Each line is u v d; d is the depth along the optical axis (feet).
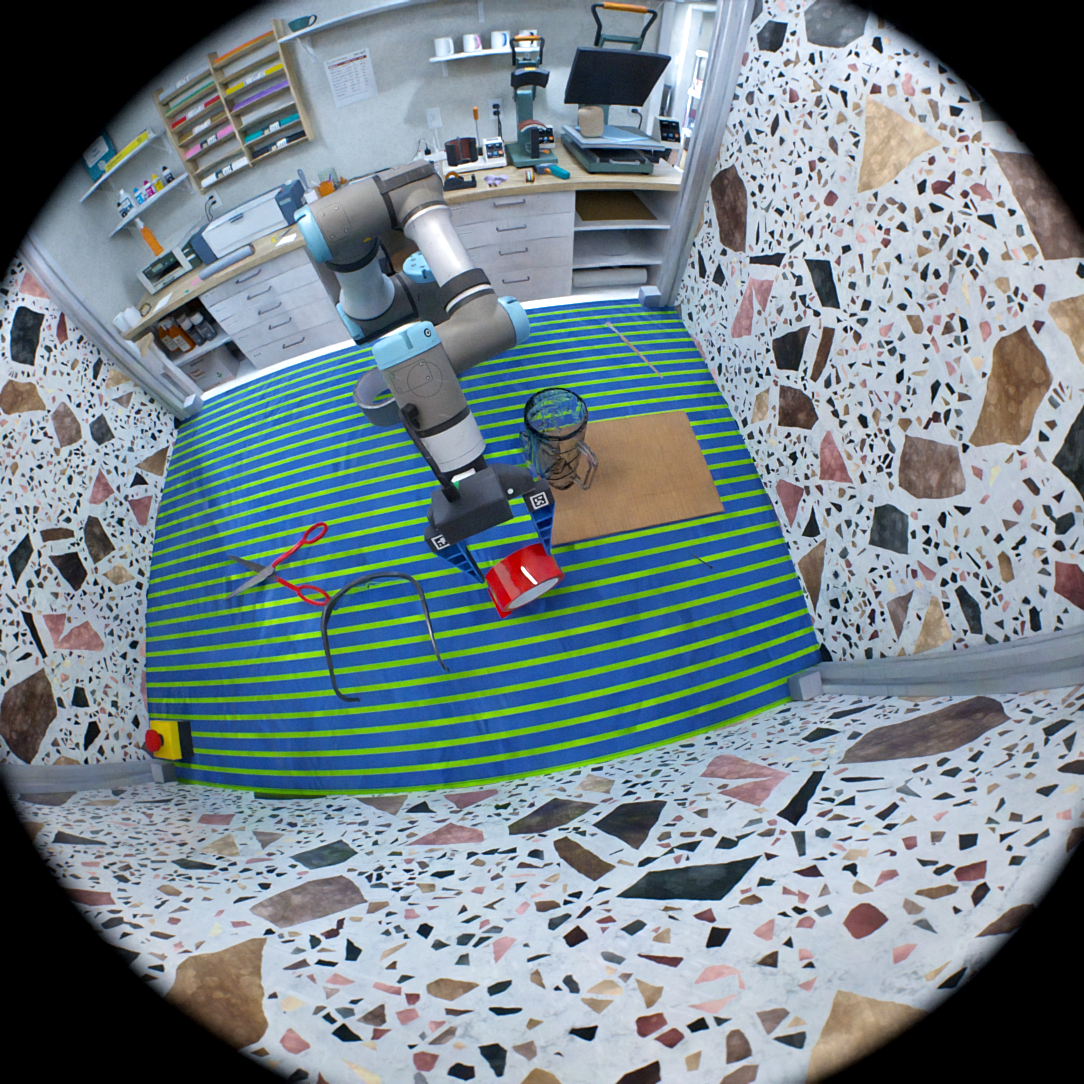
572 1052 0.186
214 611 1.725
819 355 1.342
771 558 1.865
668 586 1.816
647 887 0.566
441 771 1.514
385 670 1.665
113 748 1.088
